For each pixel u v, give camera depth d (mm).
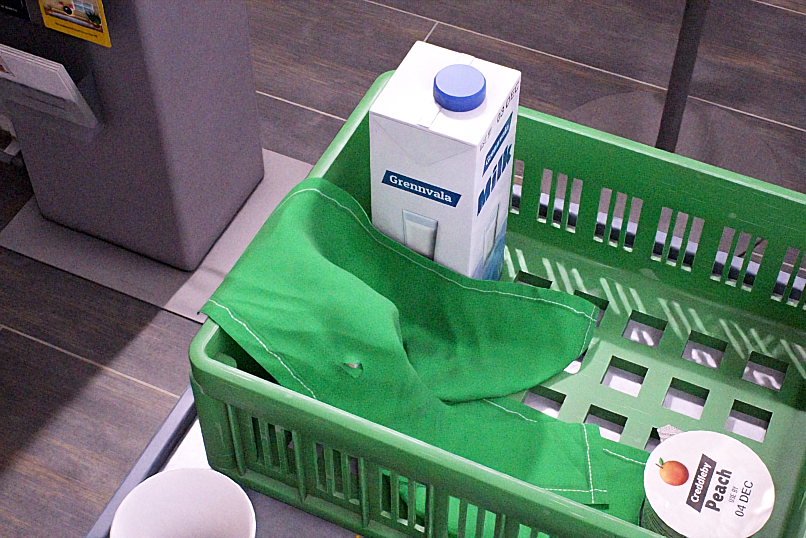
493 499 698
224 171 1959
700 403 878
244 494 728
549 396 878
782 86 2263
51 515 1722
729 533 722
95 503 1734
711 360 901
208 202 1943
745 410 870
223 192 1981
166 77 1698
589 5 2403
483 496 701
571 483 821
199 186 1897
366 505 772
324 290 765
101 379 1862
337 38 2342
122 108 1745
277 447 841
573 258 944
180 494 752
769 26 2366
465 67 770
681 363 884
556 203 979
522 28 2361
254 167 2058
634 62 2302
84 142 1842
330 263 784
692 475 745
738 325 905
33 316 1935
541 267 939
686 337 898
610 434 862
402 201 809
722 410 860
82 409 1829
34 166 1945
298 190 824
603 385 873
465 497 710
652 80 2272
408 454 703
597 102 2223
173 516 764
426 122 755
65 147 1872
